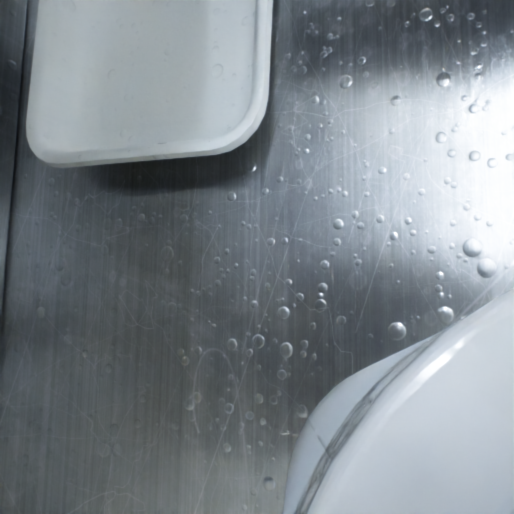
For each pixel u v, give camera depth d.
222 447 0.233
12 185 0.304
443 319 0.205
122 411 0.255
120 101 0.278
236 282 0.241
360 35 0.235
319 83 0.239
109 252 0.271
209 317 0.244
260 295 0.236
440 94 0.218
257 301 0.236
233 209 0.247
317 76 0.240
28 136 0.263
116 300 0.265
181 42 0.268
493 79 0.210
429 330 0.207
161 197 0.263
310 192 0.233
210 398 0.238
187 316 0.248
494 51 0.212
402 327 0.211
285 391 0.225
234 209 0.247
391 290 0.214
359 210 0.224
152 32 0.276
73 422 0.265
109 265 0.270
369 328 0.216
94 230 0.276
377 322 0.215
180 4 0.272
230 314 0.240
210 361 0.241
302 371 0.224
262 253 0.238
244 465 0.228
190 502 0.235
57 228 0.286
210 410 0.237
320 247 0.228
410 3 0.228
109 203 0.275
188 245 0.254
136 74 0.276
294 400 0.223
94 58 0.287
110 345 0.263
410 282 0.212
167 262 0.257
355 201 0.225
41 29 0.270
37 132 0.264
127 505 0.247
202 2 0.267
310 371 0.222
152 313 0.256
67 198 0.286
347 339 0.218
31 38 0.314
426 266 0.210
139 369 0.254
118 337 0.262
